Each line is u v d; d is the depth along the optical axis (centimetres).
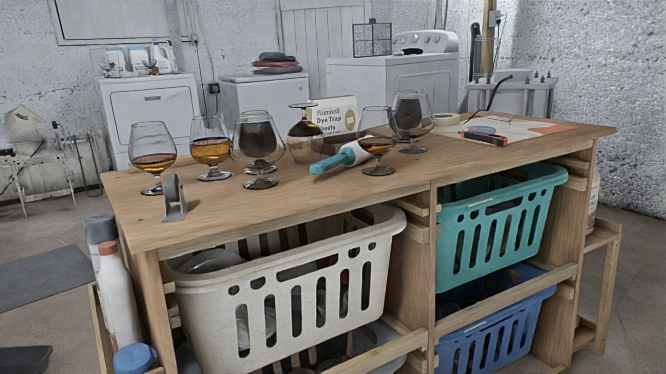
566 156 139.6
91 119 435.3
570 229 143.3
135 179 102.4
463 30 374.3
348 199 87.6
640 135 275.7
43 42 404.3
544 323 159.1
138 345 87.5
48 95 414.1
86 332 194.4
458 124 144.9
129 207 84.4
